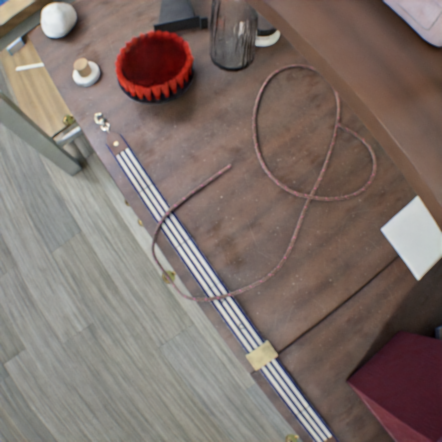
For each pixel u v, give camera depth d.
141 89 0.460
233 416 1.248
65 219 1.376
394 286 0.490
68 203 1.388
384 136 0.200
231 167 0.519
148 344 1.296
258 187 0.514
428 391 0.289
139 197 0.511
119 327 1.306
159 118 0.533
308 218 0.507
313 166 0.520
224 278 0.492
